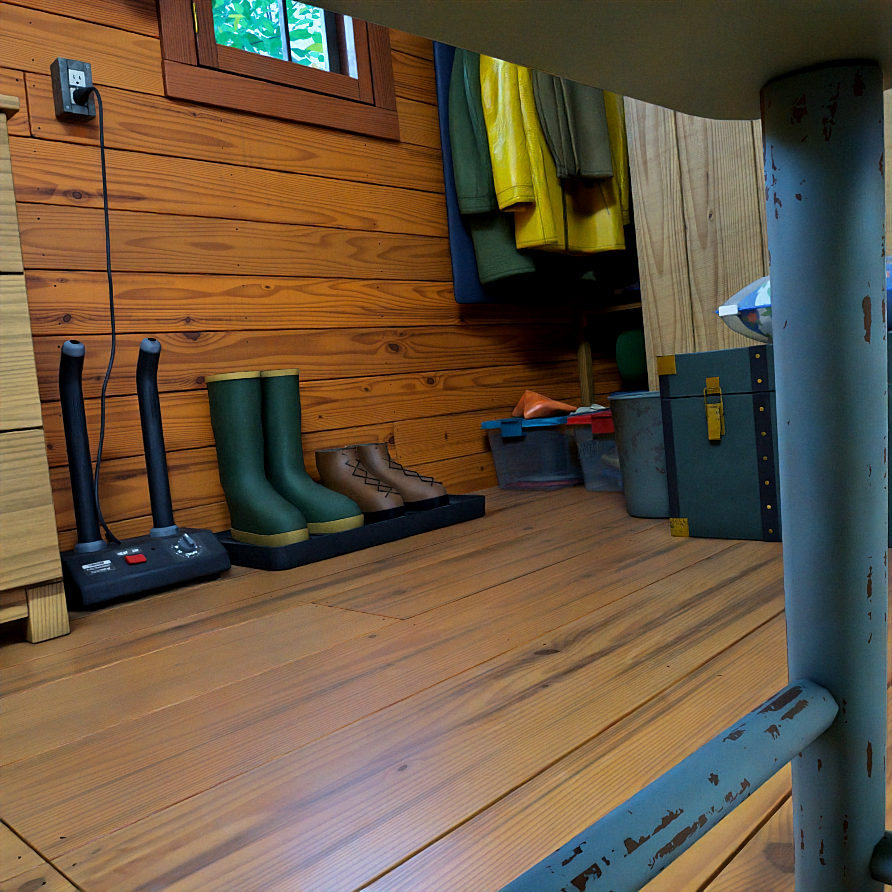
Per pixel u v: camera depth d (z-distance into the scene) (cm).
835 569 26.5
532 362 290.1
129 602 154.2
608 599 124.4
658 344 207.4
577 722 81.4
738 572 132.4
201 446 197.6
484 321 272.3
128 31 187.1
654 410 182.4
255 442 187.5
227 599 149.1
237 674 106.3
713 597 119.8
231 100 203.5
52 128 173.9
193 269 197.0
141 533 186.0
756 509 152.9
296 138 219.7
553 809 65.3
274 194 214.2
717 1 19.1
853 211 24.4
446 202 246.2
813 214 24.7
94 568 152.0
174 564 160.3
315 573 164.3
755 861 55.6
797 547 27.3
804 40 22.0
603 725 80.0
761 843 57.6
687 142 195.9
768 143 25.7
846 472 25.8
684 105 26.7
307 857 61.7
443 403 257.3
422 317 251.8
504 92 226.8
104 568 152.8
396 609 130.8
